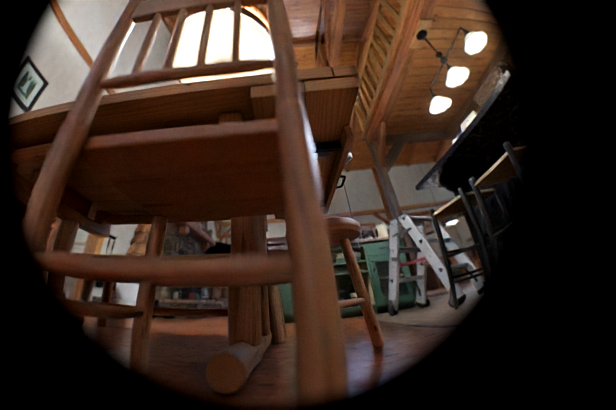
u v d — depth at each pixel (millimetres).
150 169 461
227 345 1018
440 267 1480
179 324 2180
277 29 446
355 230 830
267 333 792
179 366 596
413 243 3244
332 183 991
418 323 1051
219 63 421
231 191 559
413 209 7586
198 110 726
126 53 3517
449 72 1872
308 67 6568
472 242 8059
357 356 637
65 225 1092
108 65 461
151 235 637
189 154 423
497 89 943
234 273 234
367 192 8143
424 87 3191
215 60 1825
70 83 2384
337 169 883
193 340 1155
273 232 7661
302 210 254
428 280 7649
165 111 722
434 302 2147
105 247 2713
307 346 186
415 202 7719
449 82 1927
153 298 555
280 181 527
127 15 544
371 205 7851
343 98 647
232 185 533
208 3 540
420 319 1179
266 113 683
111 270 239
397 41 2622
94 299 2181
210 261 243
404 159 8535
